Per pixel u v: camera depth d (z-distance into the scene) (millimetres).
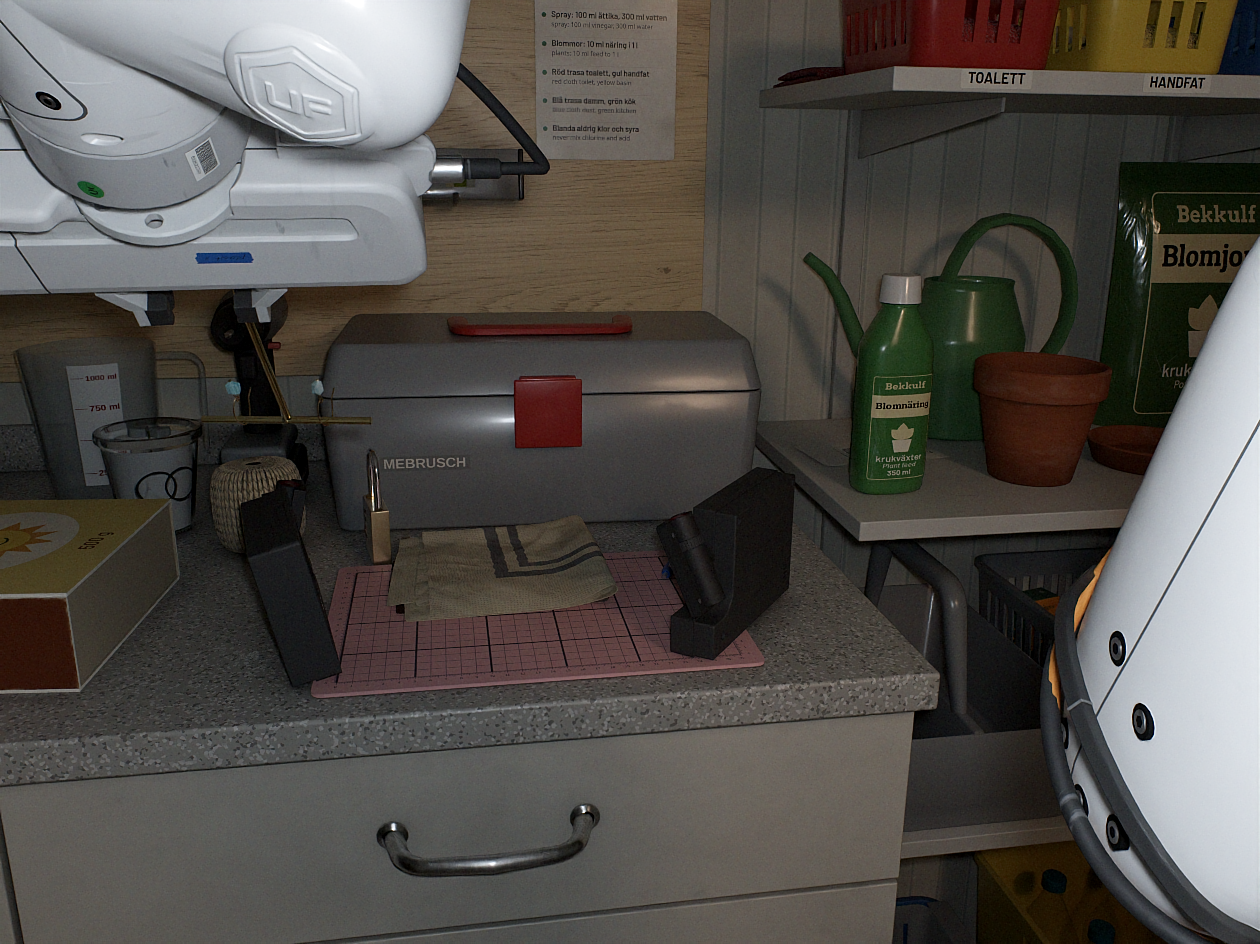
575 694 690
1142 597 232
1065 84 849
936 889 1539
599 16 1102
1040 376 982
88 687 692
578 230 1160
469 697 685
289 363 1147
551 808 725
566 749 715
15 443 1135
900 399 973
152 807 675
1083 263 1306
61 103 317
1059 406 991
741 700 702
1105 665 249
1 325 1087
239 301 491
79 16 278
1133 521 245
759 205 1217
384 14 263
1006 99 937
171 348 1121
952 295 1161
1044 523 959
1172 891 224
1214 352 211
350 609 805
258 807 688
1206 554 207
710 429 990
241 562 903
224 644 754
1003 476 1044
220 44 272
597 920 757
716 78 1170
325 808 696
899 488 999
